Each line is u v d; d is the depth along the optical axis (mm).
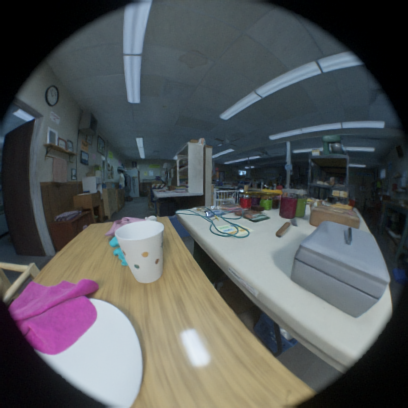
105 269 178
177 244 302
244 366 51
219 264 242
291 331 81
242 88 1477
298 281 124
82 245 241
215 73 1183
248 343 76
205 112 2428
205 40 575
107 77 866
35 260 616
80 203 1624
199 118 2732
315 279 99
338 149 886
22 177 468
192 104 2089
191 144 1636
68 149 1243
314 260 104
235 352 68
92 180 2026
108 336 65
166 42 564
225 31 418
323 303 80
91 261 190
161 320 106
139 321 99
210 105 2126
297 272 126
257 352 63
